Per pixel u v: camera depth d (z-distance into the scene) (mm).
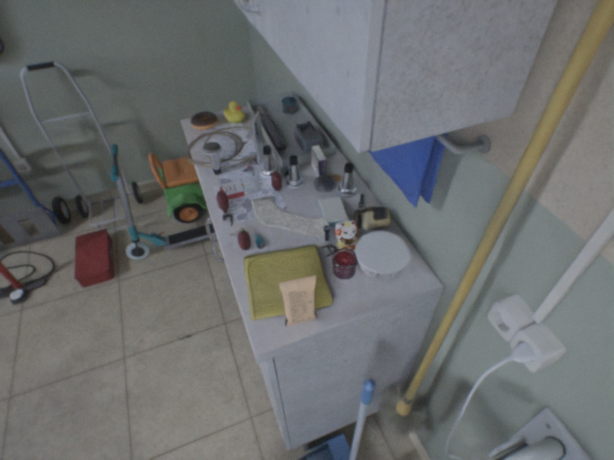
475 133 740
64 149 2259
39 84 1993
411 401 1238
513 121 648
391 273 952
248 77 2379
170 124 2395
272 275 1011
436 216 945
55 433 1607
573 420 713
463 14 478
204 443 1571
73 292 2088
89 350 1857
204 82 2299
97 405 1681
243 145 1428
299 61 700
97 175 2442
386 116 542
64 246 2316
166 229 2397
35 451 1562
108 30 1947
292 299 820
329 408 1307
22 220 2340
